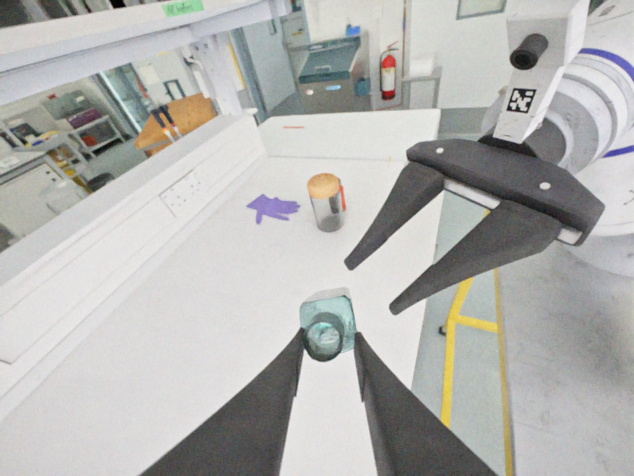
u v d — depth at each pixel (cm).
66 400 50.3
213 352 51.9
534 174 17.9
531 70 16.7
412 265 57.8
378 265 59.6
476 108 251.3
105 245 61.9
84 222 56.5
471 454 8.1
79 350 58.7
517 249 16.5
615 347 37.7
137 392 48.8
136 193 63.6
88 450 42.9
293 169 102.5
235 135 93.9
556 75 15.9
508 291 47.6
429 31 224.7
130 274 68.3
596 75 17.3
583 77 17.4
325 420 39.8
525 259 51.7
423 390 114.8
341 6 242.4
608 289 44.0
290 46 523.6
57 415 48.4
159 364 52.2
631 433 30.9
